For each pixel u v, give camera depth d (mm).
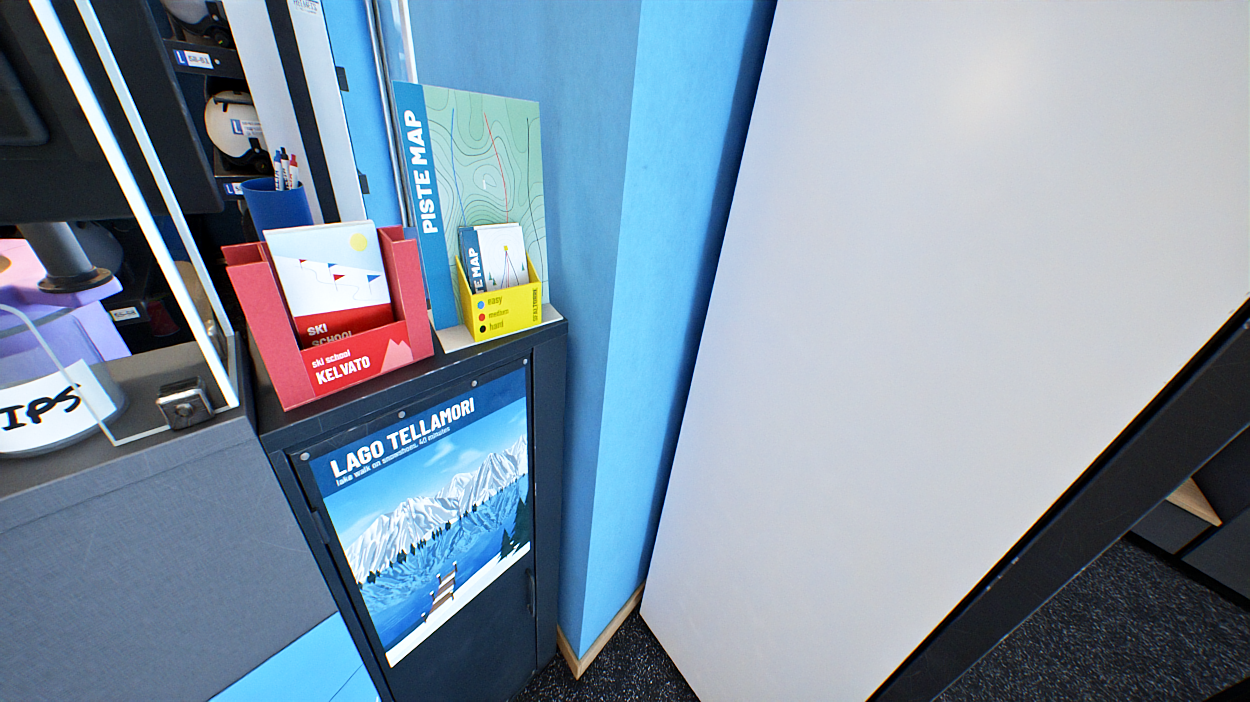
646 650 1213
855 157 495
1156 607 1678
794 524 707
